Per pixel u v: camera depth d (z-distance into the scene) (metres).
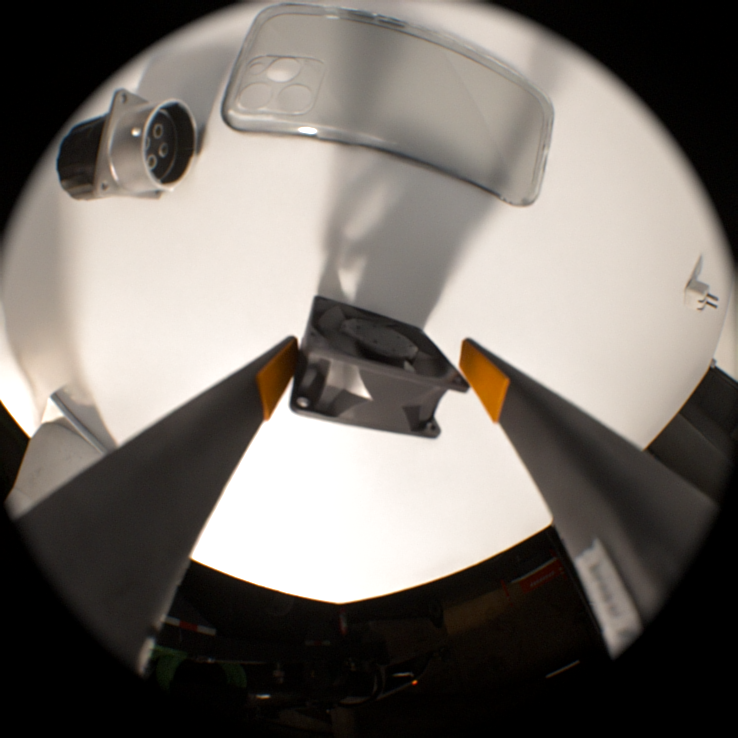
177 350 0.122
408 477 0.203
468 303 0.132
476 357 0.083
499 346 0.149
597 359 0.173
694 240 0.117
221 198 0.089
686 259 0.129
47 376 0.107
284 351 0.085
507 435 0.061
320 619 1.887
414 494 0.219
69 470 0.108
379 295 0.124
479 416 0.178
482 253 0.119
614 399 0.212
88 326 0.101
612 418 0.234
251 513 0.208
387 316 0.130
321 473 0.185
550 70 0.058
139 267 0.095
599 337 0.160
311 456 0.174
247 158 0.082
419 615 3.998
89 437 0.135
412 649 2.739
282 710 1.164
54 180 0.050
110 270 0.091
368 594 0.449
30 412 0.116
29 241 0.060
